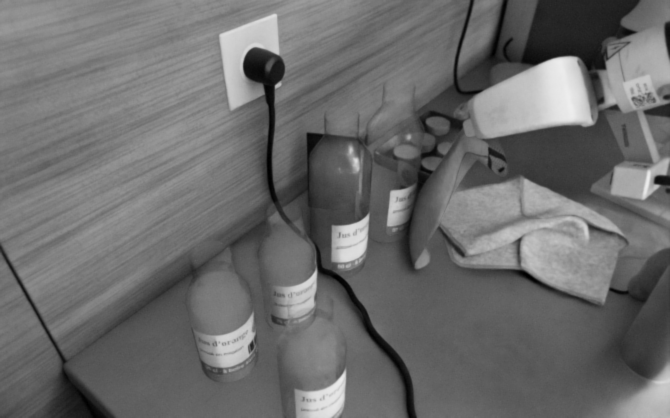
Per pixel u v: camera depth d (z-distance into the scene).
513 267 0.618
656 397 0.490
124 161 0.470
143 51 0.442
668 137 0.866
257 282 0.596
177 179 0.531
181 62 0.477
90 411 0.581
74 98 0.410
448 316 0.560
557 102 0.390
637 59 0.402
